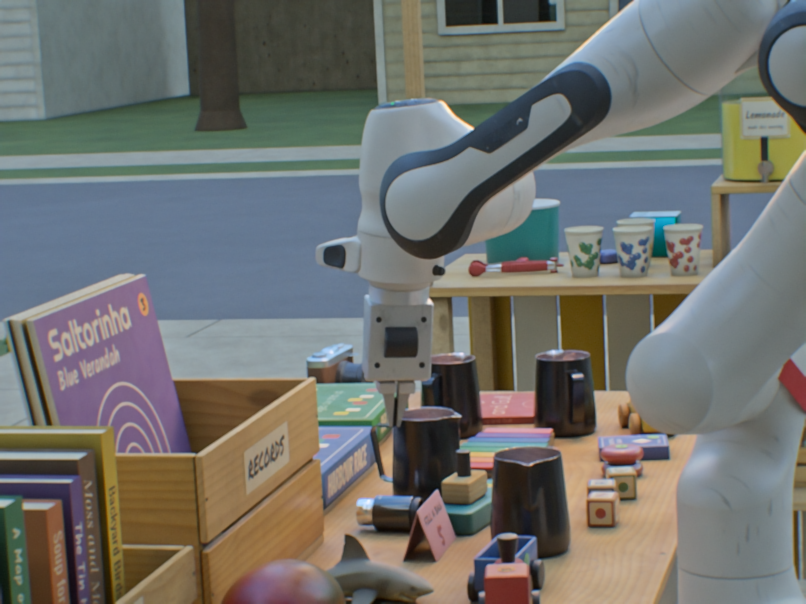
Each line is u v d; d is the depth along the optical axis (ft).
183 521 6.425
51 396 6.592
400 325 6.709
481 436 9.073
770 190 13.400
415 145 6.497
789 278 5.920
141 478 6.435
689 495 6.276
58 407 6.620
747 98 13.431
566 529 7.371
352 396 9.626
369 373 6.732
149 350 7.434
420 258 6.285
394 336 6.677
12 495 5.696
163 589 5.943
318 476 7.620
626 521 7.781
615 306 14.677
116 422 7.030
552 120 5.969
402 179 6.174
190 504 6.411
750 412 6.145
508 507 7.315
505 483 7.317
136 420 7.196
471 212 6.124
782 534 6.253
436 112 6.507
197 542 6.426
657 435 8.947
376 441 8.322
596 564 7.222
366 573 6.870
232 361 25.781
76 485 5.693
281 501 7.170
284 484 7.266
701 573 6.267
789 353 6.016
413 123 6.486
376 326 6.697
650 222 13.679
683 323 6.020
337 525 7.931
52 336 6.683
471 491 7.773
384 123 6.505
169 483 6.416
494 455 7.438
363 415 9.176
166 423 7.449
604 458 8.470
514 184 6.392
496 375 14.915
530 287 13.169
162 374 7.505
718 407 5.977
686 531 6.297
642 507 7.977
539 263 13.687
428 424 8.080
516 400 9.979
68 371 6.746
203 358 26.104
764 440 6.295
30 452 5.909
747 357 5.972
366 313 6.748
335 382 10.178
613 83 5.939
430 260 6.616
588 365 9.293
